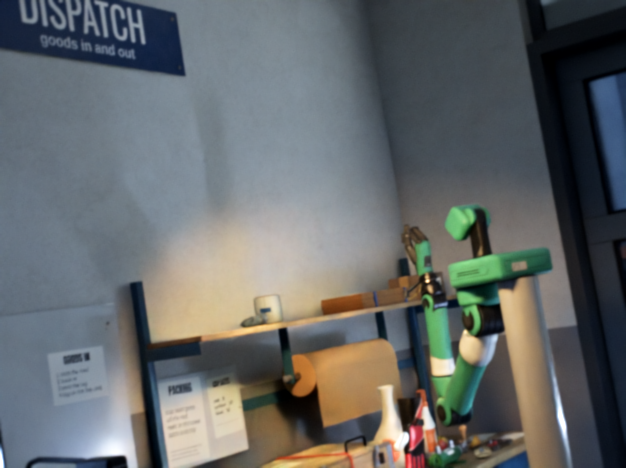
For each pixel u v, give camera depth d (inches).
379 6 186.99
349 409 143.66
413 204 183.45
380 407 150.29
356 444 129.22
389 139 186.20
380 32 186.95
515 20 171.19
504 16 172.36
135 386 123.82
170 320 130.93
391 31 185.56
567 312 166.66
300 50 167.86
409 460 135.25
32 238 115.18
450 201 179.02
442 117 179.67
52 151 120.01
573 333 166.12
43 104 120.23
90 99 126.66
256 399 140.60
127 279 126.07
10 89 116.60
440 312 133.07
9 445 106.06
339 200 169.02
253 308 145.21
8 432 106.26
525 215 170.72
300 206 159.49
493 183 174.08
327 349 145.87
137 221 129.40
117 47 131.67
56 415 111.73
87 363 116.68
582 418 165.46
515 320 114.09
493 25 173.59
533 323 113.63
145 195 131.48
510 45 171.80
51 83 121.88
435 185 180.73
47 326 113.01
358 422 161.42
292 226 156.73
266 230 151.15
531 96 169.73
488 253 121.48
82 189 122.76
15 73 117.64
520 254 114.33
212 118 145.68
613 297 167.25
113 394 119.03
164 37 139.65
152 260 130.29
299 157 161.80
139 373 124.76
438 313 133.02
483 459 145.18
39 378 110.79
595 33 163.18
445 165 179.48
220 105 147.74
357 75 181.55
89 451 114.55
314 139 166.30
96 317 119.11
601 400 163.62
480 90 175.23
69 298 117.95
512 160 171.94
